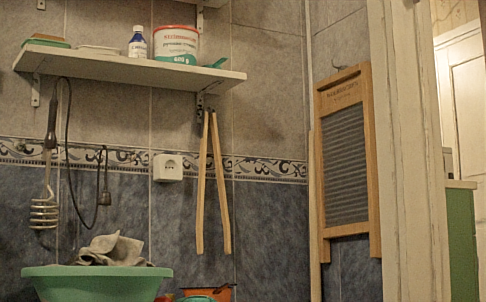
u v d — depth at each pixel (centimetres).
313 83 224.2
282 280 207.9
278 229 210.2
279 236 210.0
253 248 205.1
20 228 174.1
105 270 146.7
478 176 431.0
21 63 174.7
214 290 178.8
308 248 214.1
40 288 153.4
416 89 191.8
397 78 189.1
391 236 184.1
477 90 435.4
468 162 438.2
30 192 177.0
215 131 202.1
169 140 198.4
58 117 184.0
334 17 216.6
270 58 219.7
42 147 180.5
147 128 195.8
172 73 187.1
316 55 223.9
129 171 191.1
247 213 206.2
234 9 216.5
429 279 182.3
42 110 182.2
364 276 194.6
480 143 430.3
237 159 207.8
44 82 183.7
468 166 438.0
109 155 189.1
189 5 209.1
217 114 207.2
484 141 427.5
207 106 206.0
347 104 202.5
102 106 190.5
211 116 203.4
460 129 447.7
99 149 183.0
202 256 196.9
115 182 188.6
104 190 180.7
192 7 209.5
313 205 213.8
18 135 178.0
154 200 193.0
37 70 179.2
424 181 187.2
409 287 178.6
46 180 172.2
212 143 203.2
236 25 215.8
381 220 188.2
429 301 181.0
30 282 172.9
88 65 178.3
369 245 193.8
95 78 189.2
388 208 186.1
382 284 187.6
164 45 189.4
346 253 202.7
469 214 226.7
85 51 173.4
